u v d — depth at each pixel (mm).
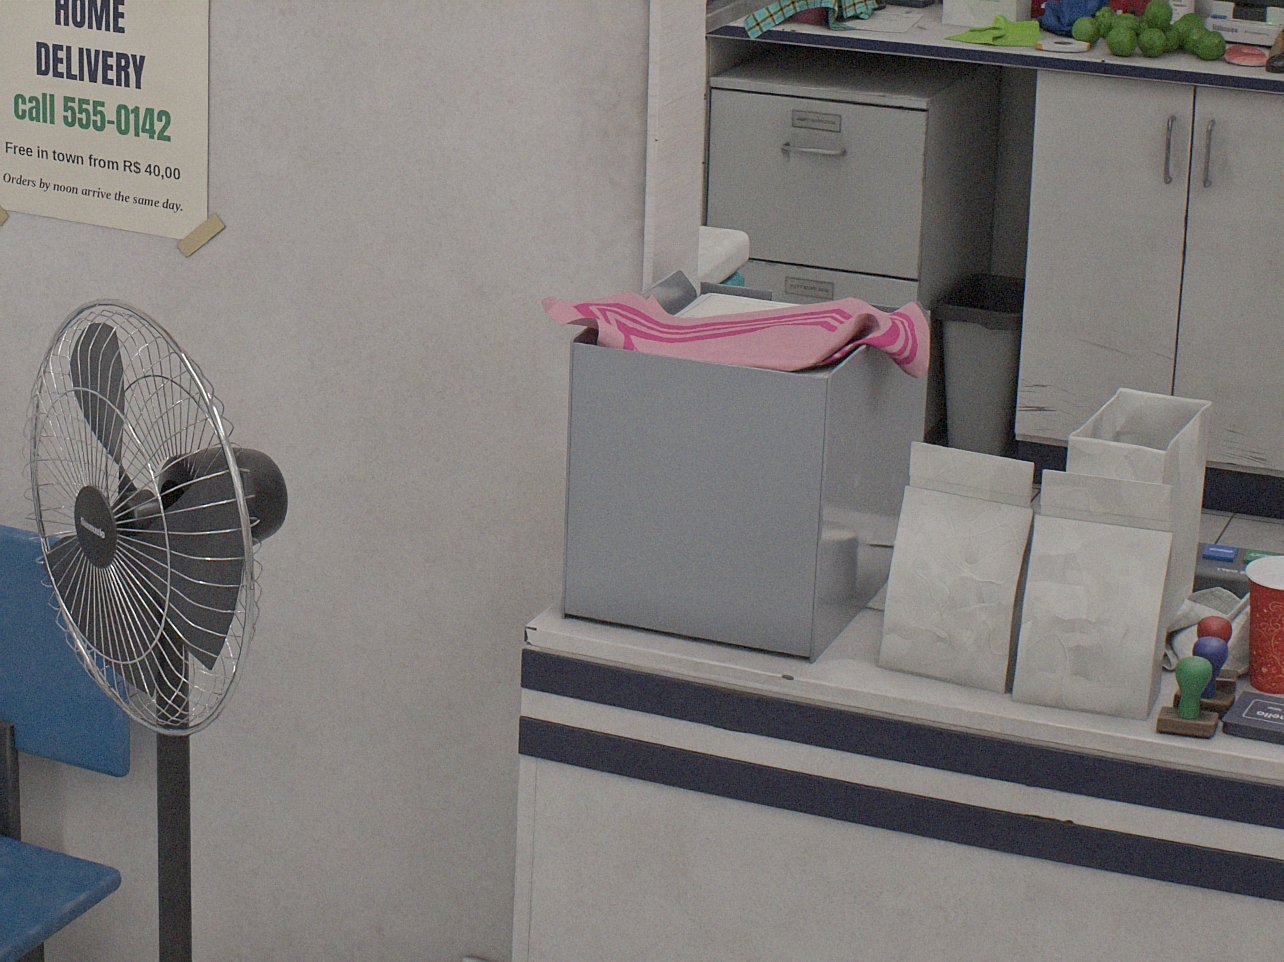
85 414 2762
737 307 2787
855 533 2574
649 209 2809
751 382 2491
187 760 2723
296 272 3058
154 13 3091
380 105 2967
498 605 2995
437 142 2938
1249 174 5210
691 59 2850
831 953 2501
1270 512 5343
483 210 2923
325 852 3173
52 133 3194
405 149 2960
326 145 3010
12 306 3271
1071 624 2365
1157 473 2386
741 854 2535
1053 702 2380
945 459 2456
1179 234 5306
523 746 2635
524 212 2898
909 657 2470
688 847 2564
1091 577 2361
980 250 6016
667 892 2584
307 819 3178
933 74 5799
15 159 3229
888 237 5647
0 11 3203
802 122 5705
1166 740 2300
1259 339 5250
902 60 5948
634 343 2629
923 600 2455
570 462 2599
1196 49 5303
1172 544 2461
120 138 3145
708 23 2919
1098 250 5402
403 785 3100
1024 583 2446
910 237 5621
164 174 3124
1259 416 5273
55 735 3242
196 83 3080
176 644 2691
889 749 2432
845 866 2480
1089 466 2426
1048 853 2364
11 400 3296
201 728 2588
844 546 2548
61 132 3187
